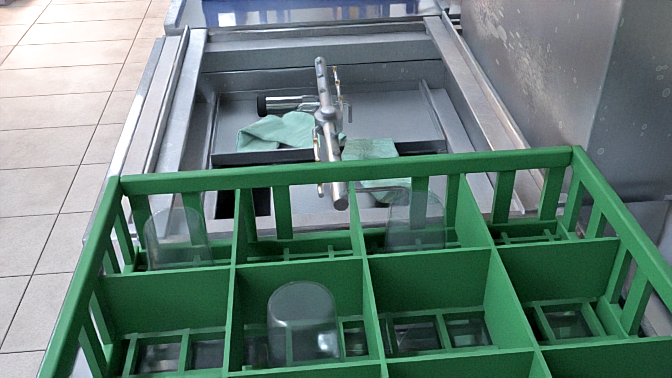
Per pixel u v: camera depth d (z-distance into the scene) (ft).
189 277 1.900
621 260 1.972
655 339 1.641
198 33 4.240
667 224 2.541
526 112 3.209
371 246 2.410
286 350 1.997
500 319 1.895
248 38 4.333
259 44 4.275
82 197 7.635
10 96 9.799
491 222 2.418
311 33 4.350
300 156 3.770
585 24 2.501
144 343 2.070
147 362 2.046
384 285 1.987
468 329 2.126
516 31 3.273
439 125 3.920
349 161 2.216
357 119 4.139
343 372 1.605
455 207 2.351
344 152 3.638
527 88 3.172
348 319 2.097
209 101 4.391
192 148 3.918
